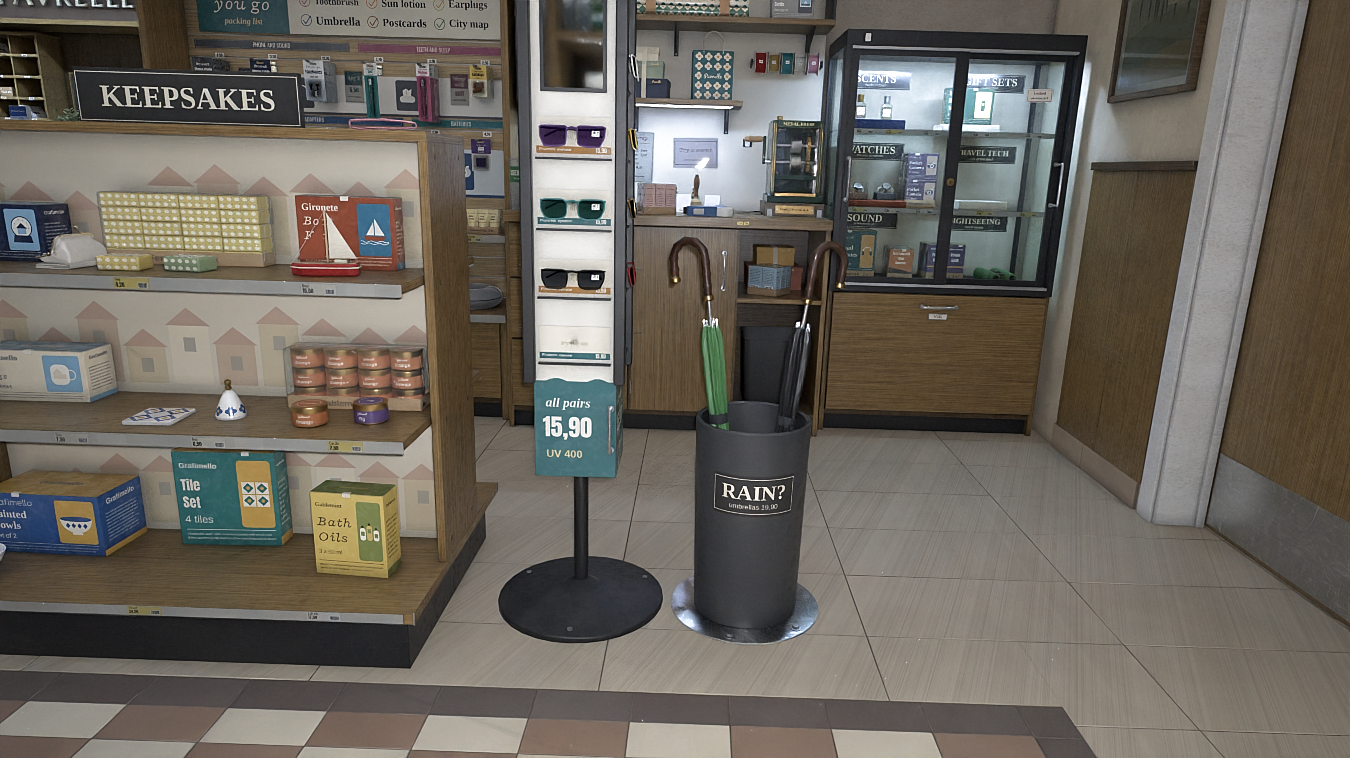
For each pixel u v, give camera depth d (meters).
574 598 2.038
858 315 3.410
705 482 1.948
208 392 1.980
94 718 1.611
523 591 2.089
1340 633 2.054
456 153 1.915
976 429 3.577
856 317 3.413
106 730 1.579
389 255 1.829
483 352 3.474
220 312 1.931
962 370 3.462
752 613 1.974
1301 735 1.668
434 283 1.784
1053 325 3.469
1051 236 3.343
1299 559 2.241
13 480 1.964
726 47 3.562
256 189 1.859
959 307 3.396
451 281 1.908
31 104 6.625
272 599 1.757
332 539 1.851
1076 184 3.299
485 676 1.780
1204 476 2.620
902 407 3.506
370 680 1.755
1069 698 1.764
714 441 1.898
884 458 3.221
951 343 3.434
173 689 1.705
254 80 1.805
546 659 1.847
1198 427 2.588
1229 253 2.453
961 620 2.063
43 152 1.846
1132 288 2.831
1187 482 2.634
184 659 1.800
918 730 1.648
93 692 1.688
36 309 1.935
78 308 1.933
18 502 1.898
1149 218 2.738
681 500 2.755
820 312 3.330
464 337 2.031
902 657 1.895
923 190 3.509
